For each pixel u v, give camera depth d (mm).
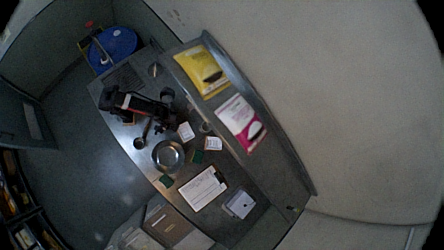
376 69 175
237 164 1076
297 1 223
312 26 246
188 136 946
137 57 893
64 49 892
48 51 662
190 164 947
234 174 1056
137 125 850
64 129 1177
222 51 520
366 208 374
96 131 1384
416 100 94
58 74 1063
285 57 369
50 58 759
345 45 212
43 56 628
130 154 809
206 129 1008
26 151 757
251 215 1062
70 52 1021
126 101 483
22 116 503
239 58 505
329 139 416
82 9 690
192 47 519
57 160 1072
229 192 1021
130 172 1494
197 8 449
